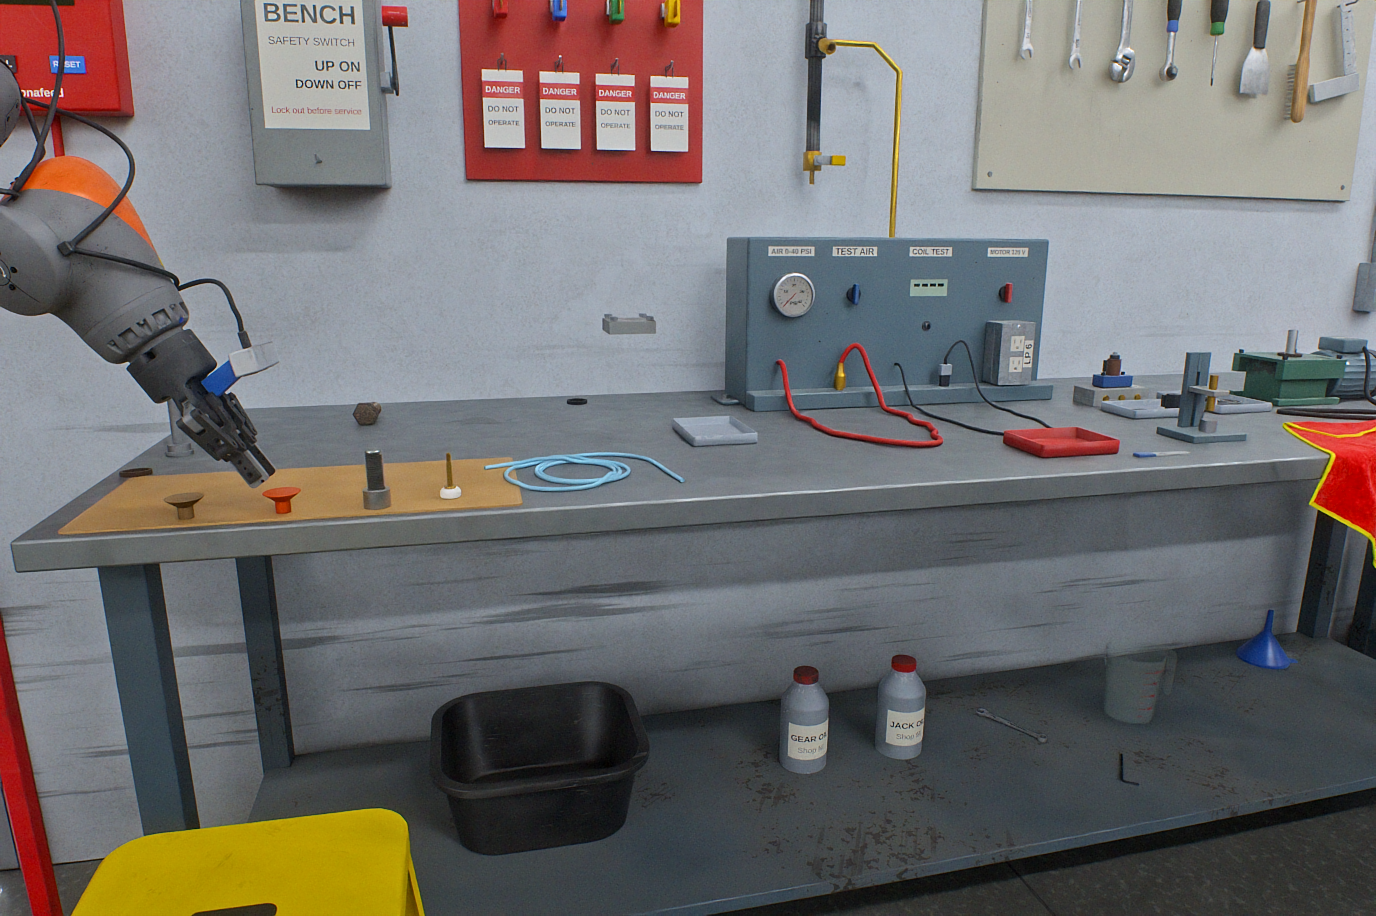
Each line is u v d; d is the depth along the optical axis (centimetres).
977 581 208.0
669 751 175.2
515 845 144.6
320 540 96.4
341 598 174.4
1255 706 190.8
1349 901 163.5
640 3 161.3
